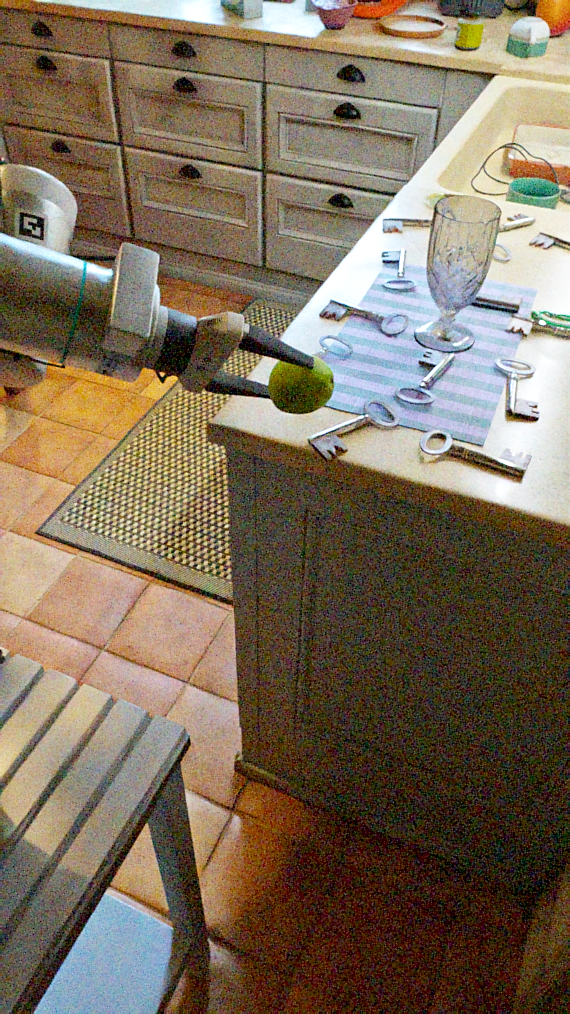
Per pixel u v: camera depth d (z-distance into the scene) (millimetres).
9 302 670
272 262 2840
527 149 2049
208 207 2820
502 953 1362
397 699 1227
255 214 2742
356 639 1168
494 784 1272
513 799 1278
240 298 2971
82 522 2094
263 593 1169
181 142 2679
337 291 1205
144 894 1423
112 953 1145
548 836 1288
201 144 2660
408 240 1335
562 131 2040
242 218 2790
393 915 1405
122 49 2559
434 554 981
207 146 2655
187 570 1978
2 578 1957
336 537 1038
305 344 1096
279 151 2560
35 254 685
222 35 2381
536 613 979
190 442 2342
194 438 2356
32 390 2528
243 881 1442
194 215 2847
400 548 1002
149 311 697
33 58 2698
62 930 669
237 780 1583
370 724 1307
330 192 2578
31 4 2563
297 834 1507
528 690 1083
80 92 2729
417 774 1333
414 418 975
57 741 794
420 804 1400
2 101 2860
